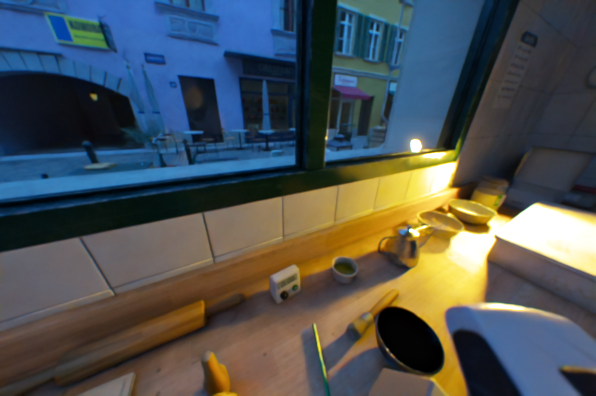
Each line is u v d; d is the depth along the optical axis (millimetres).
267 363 365
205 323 414
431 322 443
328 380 343
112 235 353
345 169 581
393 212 768
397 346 384
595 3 1000
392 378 133
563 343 84
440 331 425
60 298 352
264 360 370
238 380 341
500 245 601
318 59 416
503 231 622
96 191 345
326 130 499
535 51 883
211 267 462
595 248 551
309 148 495
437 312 466
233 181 428
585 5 950
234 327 425
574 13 925
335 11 394
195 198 399
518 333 85
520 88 961
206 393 295
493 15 693
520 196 1046
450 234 707
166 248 411
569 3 861
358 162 619
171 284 418
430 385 106
